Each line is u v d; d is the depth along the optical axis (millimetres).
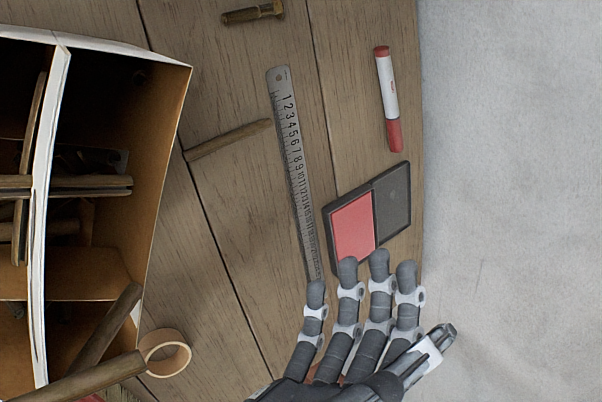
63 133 248
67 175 167
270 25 358
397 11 432
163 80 217
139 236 231
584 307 477
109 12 275
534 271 545
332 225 496
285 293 520
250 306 495
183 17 311
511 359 668
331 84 425
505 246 581
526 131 462
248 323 514
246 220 437
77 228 232
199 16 318
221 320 478
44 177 109
